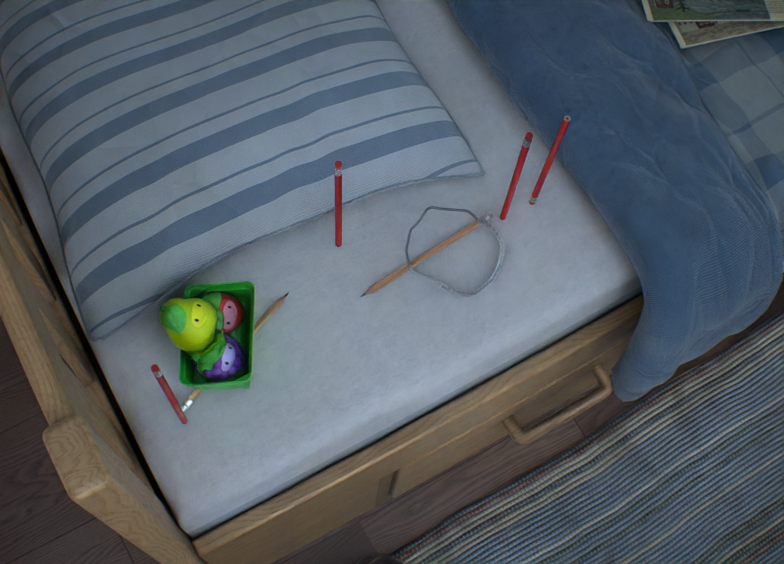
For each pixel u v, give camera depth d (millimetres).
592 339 1284
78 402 822
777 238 1178
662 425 1651
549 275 1187
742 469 1631
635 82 1192
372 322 1152
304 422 1108
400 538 1577
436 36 1294
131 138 1098
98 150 1099
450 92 1264
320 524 1425
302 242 1185
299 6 1178
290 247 1182
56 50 1147
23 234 1226
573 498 1602
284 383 1122
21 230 1228
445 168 1181
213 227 1104
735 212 1148
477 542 1571
